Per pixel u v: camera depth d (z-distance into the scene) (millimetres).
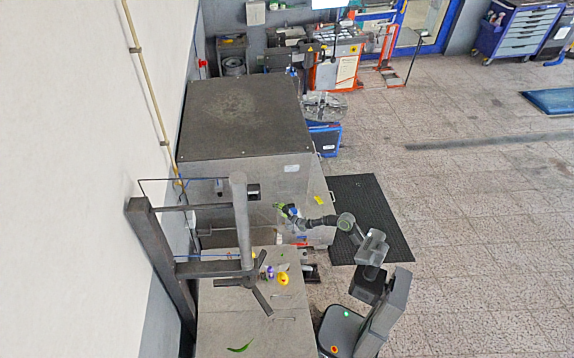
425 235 3172
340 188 3698
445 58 5543
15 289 684
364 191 3632
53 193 844
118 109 1333
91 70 1117
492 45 5019
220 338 2002
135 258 1392
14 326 673
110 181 1200
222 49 4975
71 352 868
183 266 1690
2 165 675
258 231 2907
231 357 1920
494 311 2620
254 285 1759
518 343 2445
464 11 5088
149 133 1743
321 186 3134
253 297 2166
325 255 3125
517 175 3587
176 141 2416
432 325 2592
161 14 2251
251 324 2043
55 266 828
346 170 3901
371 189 3647
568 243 2968
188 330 2315
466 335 2518
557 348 2398
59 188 873
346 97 5004
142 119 1641
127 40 1509
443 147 4032
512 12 4611
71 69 984
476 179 3605
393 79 5100
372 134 4323
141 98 1652
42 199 797
